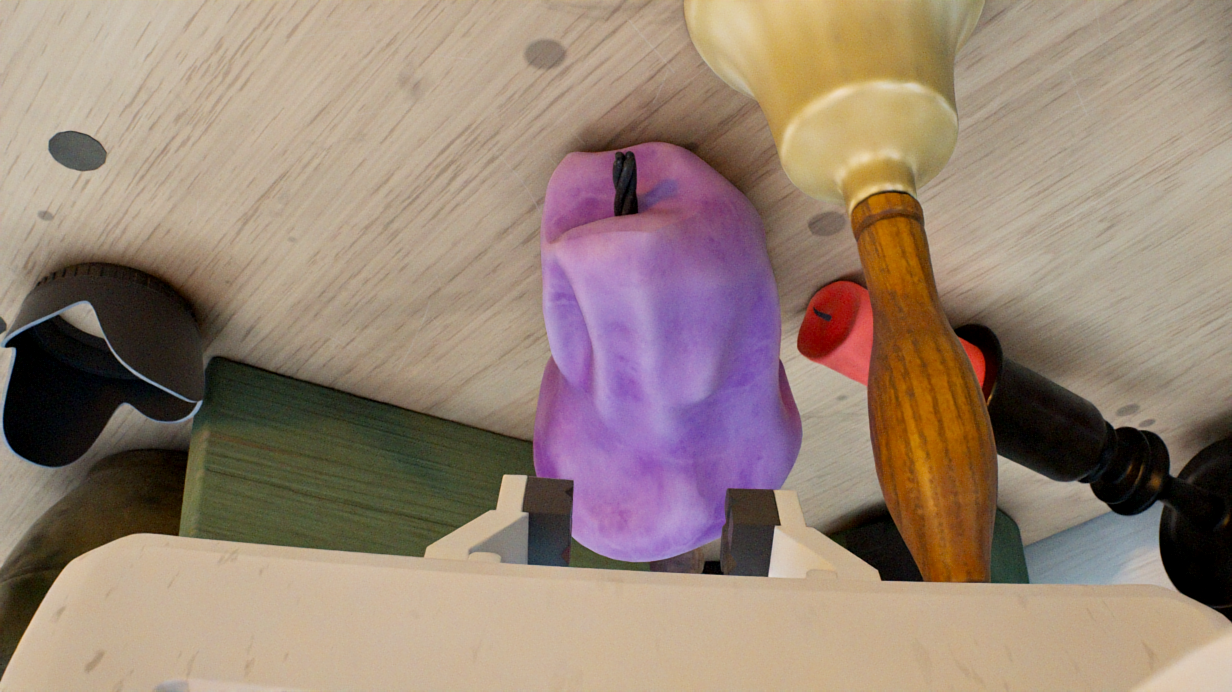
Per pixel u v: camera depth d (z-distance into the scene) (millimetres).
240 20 294
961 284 427
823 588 188
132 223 363
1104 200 387
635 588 184
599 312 313
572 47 313
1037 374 444
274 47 303
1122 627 181
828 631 177
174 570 177
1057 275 426
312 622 169
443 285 407
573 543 503
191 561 180
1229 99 343
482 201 368
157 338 368
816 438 531
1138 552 627
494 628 172
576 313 331
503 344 443
